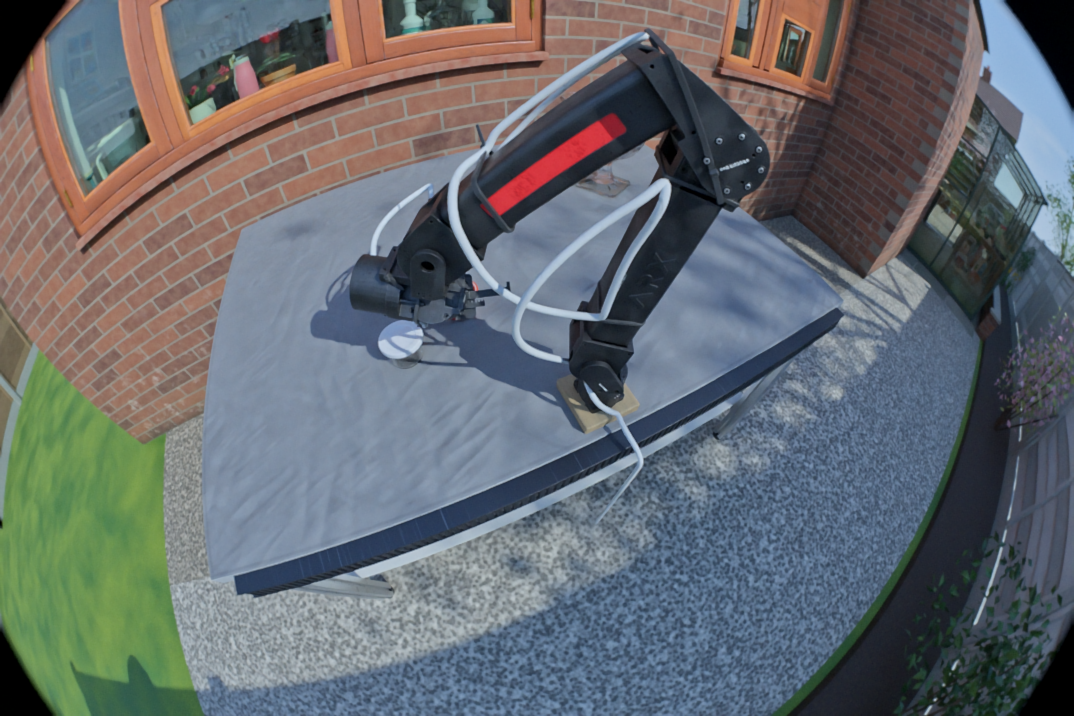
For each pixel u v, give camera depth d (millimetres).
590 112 199
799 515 1106
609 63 1035
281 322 622
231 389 529
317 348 584
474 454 482
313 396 527
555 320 620
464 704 779
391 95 857
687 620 931
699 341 599
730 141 187
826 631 820
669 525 1125
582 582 1024
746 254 759
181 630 720
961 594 649
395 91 853
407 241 288
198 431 1259
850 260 2050
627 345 393
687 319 628
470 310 494
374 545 406
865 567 934
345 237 780
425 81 869
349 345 587
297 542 394
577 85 1075
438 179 935
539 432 502
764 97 1374
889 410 1355
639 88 181
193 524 1006
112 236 579
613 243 753
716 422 1350
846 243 2028
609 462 516
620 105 192
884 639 691
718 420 1355
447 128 1030
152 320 879
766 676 769
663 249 285
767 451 1269
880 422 1317
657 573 1032
